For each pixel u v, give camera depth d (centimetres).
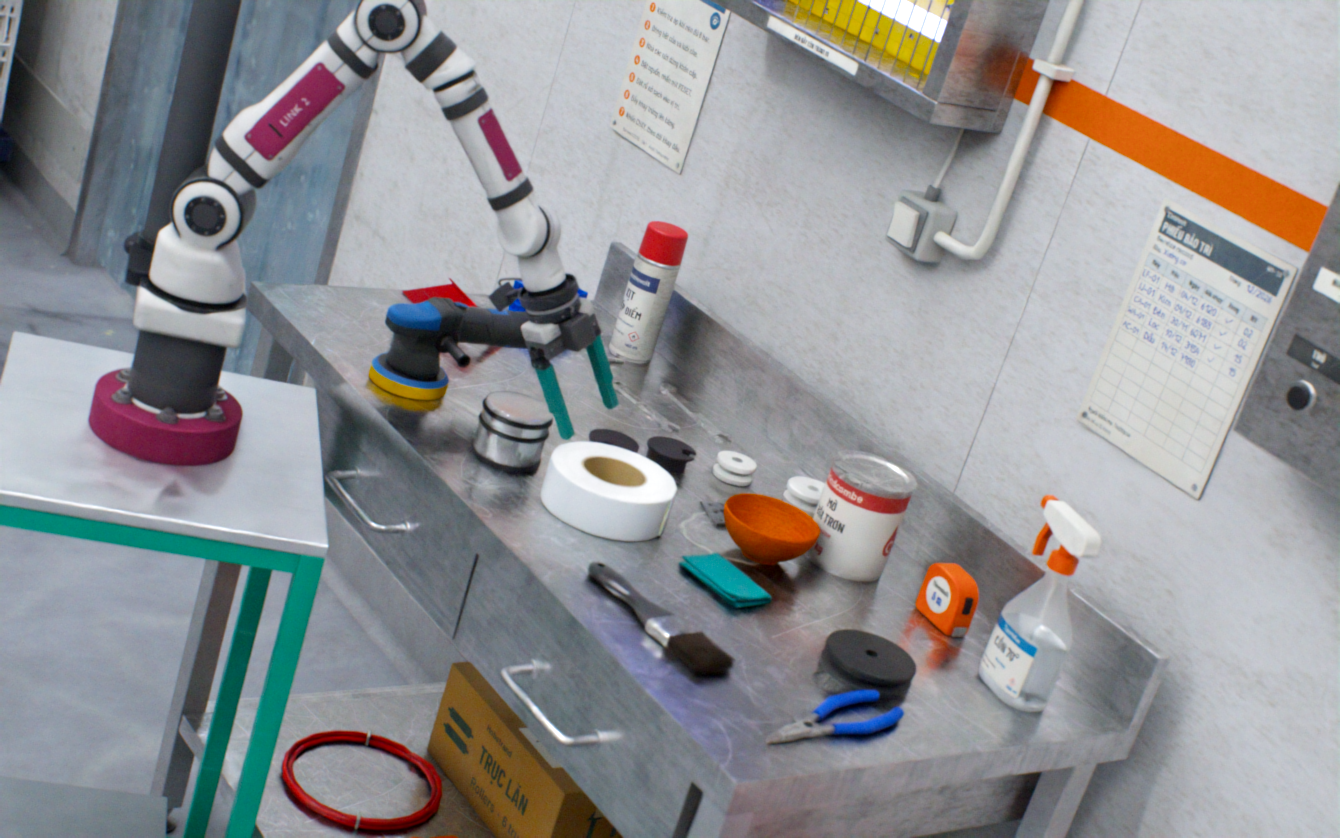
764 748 206.6
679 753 206.0
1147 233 245.1
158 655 357.4
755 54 303.1
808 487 268.2
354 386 260.0
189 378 233.2
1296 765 227.6
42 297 485.1
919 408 275.1
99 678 345.5
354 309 284.8
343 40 221.3
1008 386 262.4
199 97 232.4
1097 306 251.0
